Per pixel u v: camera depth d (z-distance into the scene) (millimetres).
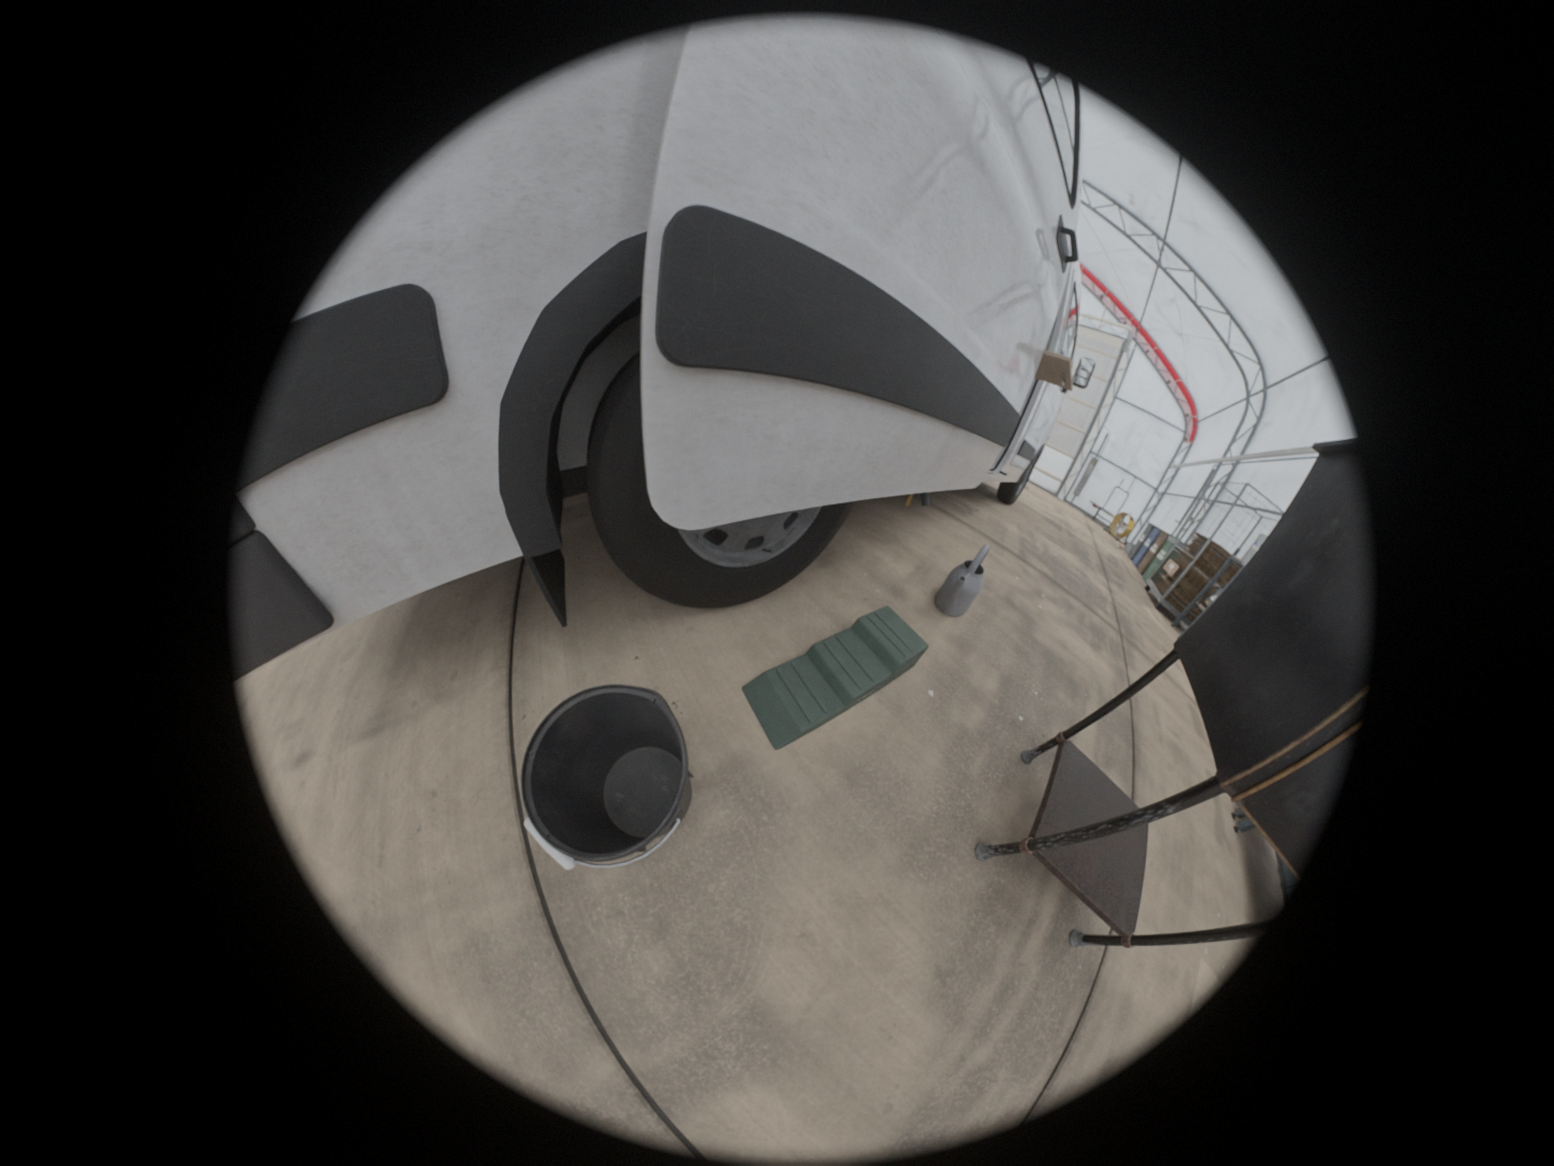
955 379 404
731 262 138
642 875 286
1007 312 372
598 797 347
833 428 356
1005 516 2324
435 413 140
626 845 253
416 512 175
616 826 330
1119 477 4763
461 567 264
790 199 118
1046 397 1395
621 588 776
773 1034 125
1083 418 4949
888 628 691
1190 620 1344
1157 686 784
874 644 661
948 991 169
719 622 749
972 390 459
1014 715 636
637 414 334
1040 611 1090
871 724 586
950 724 604
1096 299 3112
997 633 908
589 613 676
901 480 572
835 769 497
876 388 325
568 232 113
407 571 194
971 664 771
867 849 380
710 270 136
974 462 766
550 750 275
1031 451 1910
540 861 240
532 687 472
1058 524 2963
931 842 390
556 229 103
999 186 138
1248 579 123
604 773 386
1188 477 2803
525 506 285
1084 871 220
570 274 150
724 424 263
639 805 371
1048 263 315
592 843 224
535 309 153
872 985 193
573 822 244
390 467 123
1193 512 2143
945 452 601
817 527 784
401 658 355
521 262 107
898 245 193
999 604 1064
